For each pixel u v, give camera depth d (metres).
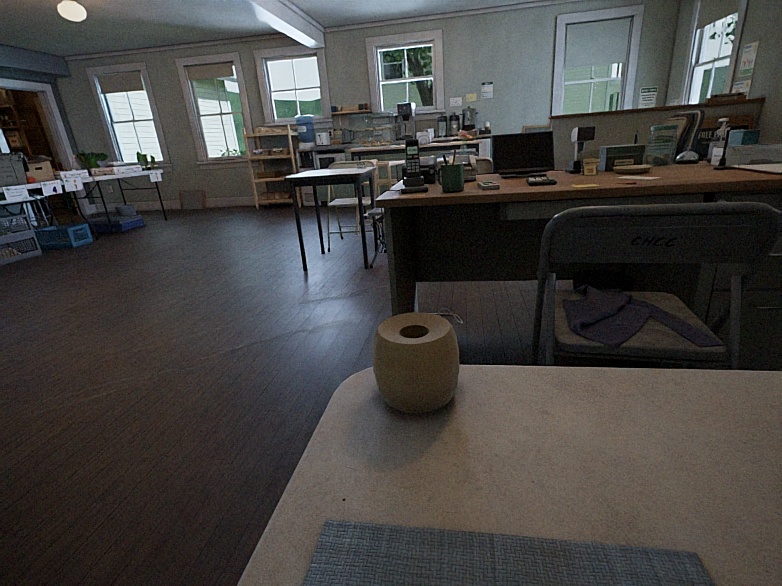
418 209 2.036
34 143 8.561
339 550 0.213
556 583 0.191
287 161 6.893
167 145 7.110
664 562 0.197
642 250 0.949
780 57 3.737
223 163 7.050
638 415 0.299
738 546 0.205
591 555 0.202
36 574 1.015
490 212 1.989
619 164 1.700
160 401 1.675
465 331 2.076
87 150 7.362
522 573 0.196
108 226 5.506
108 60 6.768
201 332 2.288
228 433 1.456
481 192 1.390
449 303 2.435
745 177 1.280
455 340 0.318
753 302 1.362
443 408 0.321
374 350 0.319
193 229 5.389
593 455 0.265
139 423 1.548
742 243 0.889
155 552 1.044
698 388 0.324
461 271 2.112
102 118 7.098
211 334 2.253
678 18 5.468
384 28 6.016
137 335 2.310
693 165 1.694
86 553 1.057
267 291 2.864
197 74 6.628
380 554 0.210
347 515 0.235
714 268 1.343
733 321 0.957
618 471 0.252
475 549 0.209
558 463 0.261
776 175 1.272
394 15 5.760
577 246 0.976
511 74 5.975
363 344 2.018
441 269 2.124
